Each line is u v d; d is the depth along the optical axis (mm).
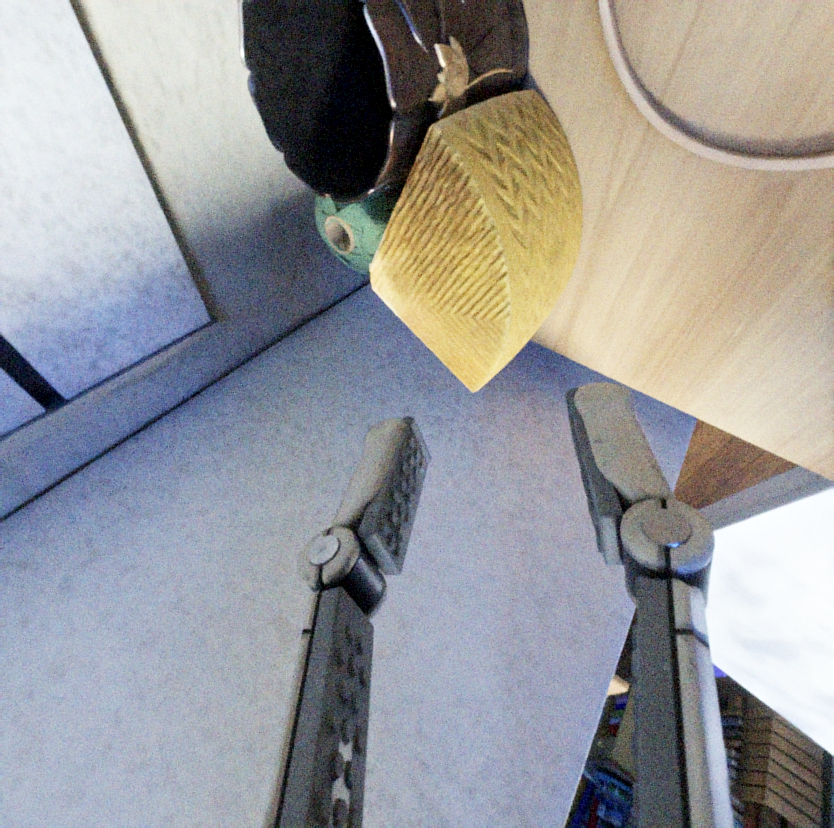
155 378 287
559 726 197
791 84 164
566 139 218
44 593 219
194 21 210
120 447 281
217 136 245
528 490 281
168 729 187
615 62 184
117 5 184
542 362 369
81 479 264
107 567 230
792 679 474
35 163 174
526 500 276
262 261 315
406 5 143
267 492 267
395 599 230
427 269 203
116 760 179
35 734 182
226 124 246
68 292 206
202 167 247
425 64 155
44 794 170
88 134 184
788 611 412
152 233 225
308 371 341
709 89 179
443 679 207
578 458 83
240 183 271
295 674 58
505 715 199
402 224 195
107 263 214
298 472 278
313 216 335
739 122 180
